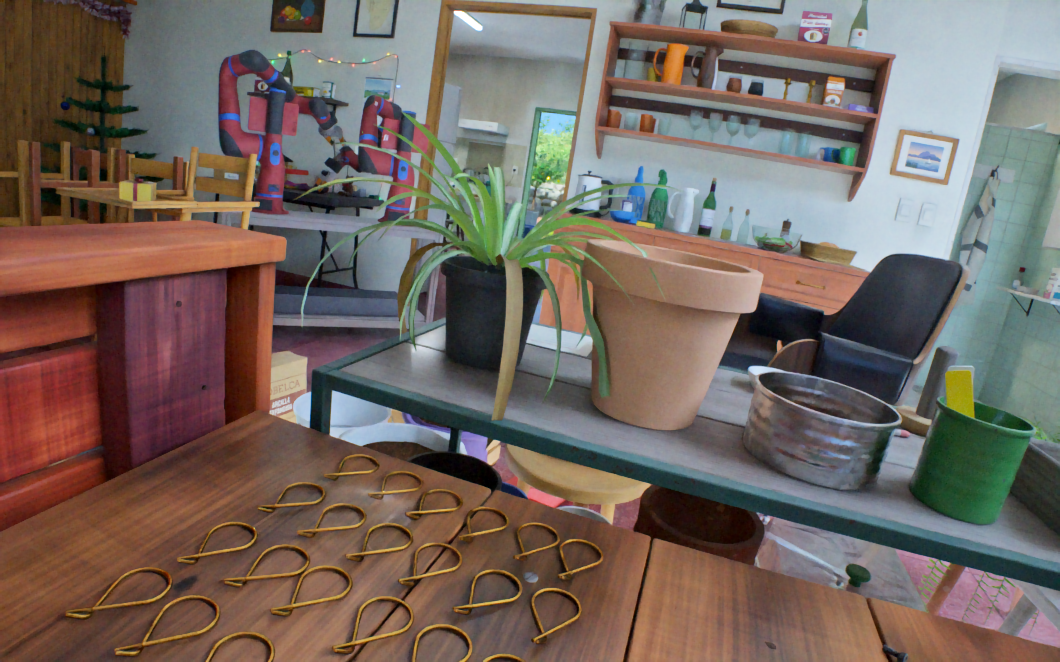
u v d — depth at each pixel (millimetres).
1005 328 3947
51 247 352
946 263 1320
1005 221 3862
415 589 328
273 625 281
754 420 512
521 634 306
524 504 439
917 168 2827
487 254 662
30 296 368
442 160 4373
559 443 482
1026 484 481
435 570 348
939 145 2770
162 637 259
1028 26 2538
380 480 440
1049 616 863
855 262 3024
